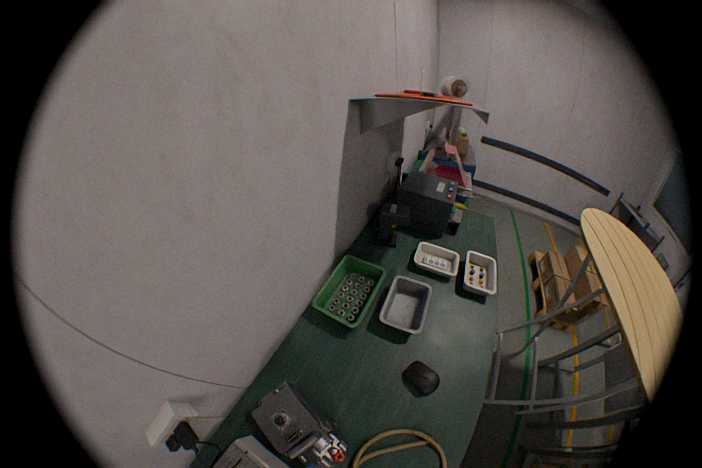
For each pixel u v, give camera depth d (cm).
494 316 45.6
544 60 73.0
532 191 175.8
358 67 39.1
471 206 216.5
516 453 36.1
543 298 100.3
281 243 38.3
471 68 130.2
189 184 17.9
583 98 65.8
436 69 145.2
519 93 117.2
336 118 40.4
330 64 30.7
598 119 63.8
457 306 50.6
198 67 12.1
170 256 17.6
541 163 148.0
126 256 11.8
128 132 8.6
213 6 7.9
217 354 27.3
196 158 17.6
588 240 22.7
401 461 22.2
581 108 74.5
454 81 51.4
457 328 45.5
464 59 126.9
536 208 184.0
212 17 9.0
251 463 16.6
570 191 136.8
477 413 27.1
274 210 33.7
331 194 50.2
